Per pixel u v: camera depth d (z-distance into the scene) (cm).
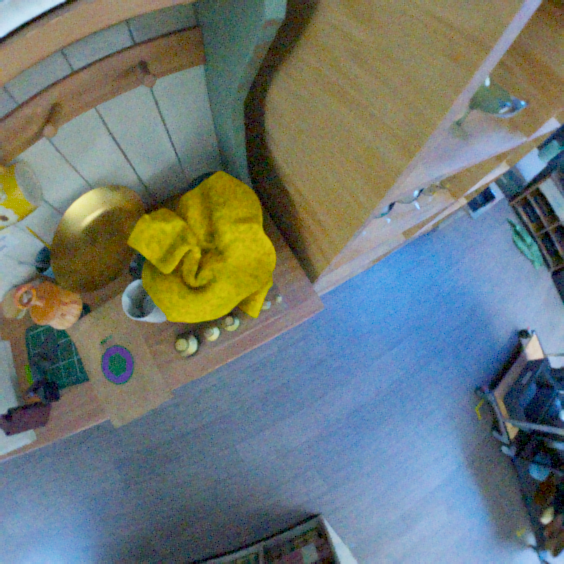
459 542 88.3
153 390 40.6
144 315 44.2
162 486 98.5
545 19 15.6
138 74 23.4
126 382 40.5
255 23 13.3
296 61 21.3
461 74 9.2
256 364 124.0
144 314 44.4
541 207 147.7
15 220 22.3
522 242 160.0
